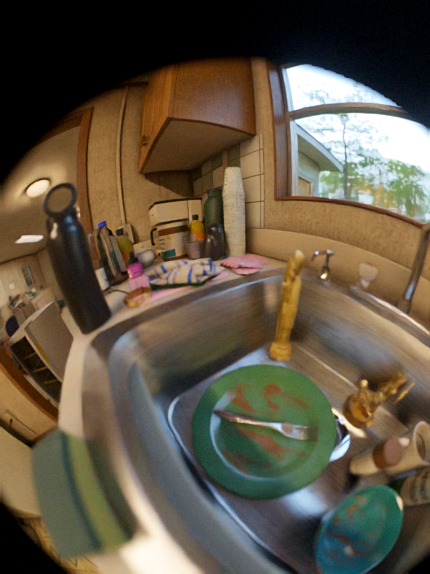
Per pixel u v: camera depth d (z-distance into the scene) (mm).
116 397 125
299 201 337
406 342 185
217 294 265
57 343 782
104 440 84
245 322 343
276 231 433
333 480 173
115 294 330
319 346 364
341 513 120
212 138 255
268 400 302
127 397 154
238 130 212
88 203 355
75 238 119
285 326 327
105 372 137
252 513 151
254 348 409
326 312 316
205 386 336
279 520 137
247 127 205
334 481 171
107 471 66
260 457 220
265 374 337
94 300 190
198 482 172
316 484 175
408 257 190
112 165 294
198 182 592
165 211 502
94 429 89
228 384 320
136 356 211
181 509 79
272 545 103
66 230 98
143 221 627
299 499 160
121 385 156
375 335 238
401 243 189
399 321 204
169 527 51
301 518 134
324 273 319
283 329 341
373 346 248
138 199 528
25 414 399
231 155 362
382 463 115
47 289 2030
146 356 229
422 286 175
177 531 52
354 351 289
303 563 64
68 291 146
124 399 142
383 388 195
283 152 266
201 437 236
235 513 151
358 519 99
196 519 74
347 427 243
